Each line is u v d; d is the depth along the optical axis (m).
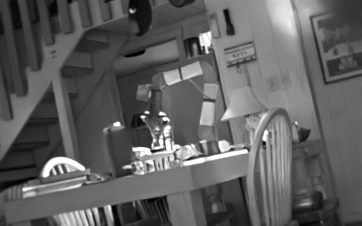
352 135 5.331
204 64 2.897
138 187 2.139
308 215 2.606
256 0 4.429
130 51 6.248
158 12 5.579
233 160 2.417
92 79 6.386
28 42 5.744
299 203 2.741
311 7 0.091
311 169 3.730
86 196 2.229
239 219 4.502
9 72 6.890
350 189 5.342
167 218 3.659
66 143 5.624
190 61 4.646
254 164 2.168
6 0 5.851
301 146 3.360
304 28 5.498
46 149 6.638
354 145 5.324
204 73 2.895
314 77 5.464
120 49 6.264
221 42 4.544
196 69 2.920
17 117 5.855
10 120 5.890
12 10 7.564
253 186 2.167
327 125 5.420
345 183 5.359
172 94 4.720
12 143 5.897
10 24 5.831
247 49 4.445
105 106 6.371
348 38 0.113
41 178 2.460
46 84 5.710
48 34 5.648
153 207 3.531
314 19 0.093
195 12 5.852
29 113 5.795
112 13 5.408
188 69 2.931
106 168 6.372
